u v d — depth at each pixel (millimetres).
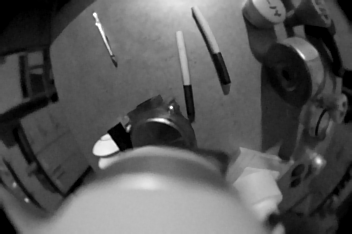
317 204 509
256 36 139
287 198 294
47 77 1024
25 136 493
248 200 171
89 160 313
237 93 182
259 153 209
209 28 139
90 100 224
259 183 187
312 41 102
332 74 106
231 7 126
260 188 175
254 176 209
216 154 58
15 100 383
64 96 232
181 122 146
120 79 198
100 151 177
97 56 184
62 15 748
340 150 370
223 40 153
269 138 203
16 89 383
